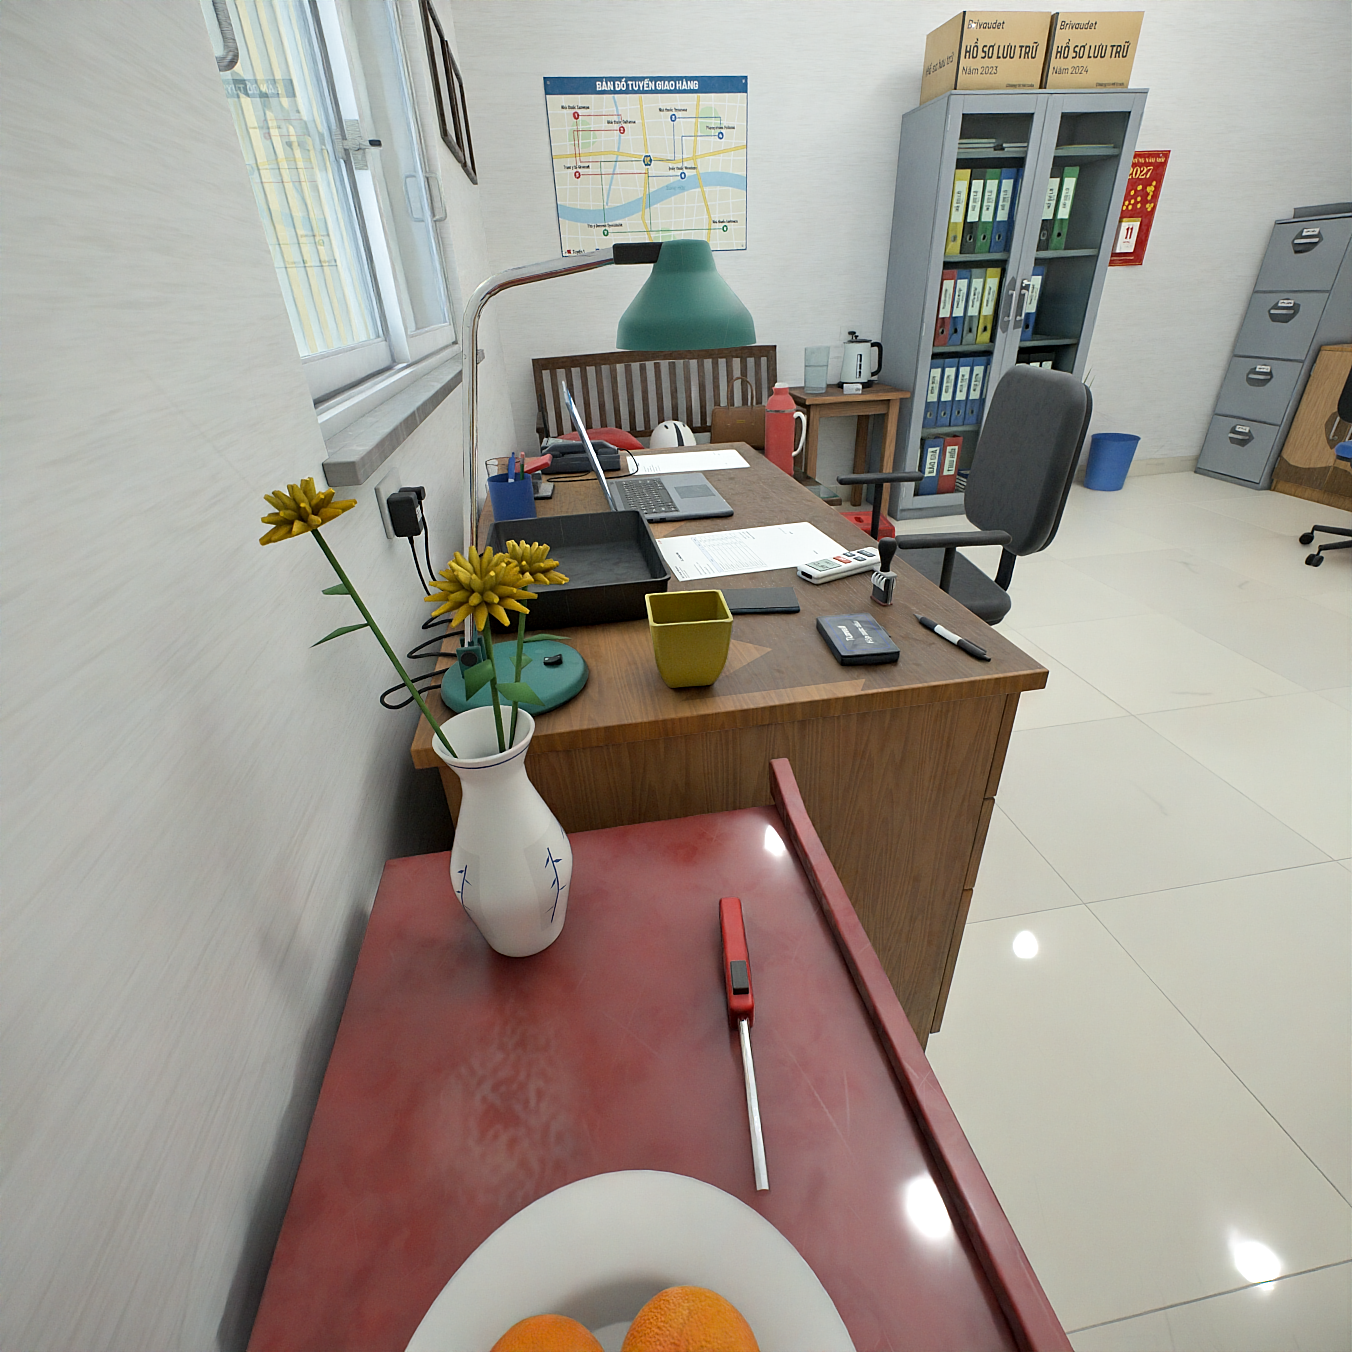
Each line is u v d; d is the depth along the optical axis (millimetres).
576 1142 437
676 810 797
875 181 3326
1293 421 3737
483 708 518
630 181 3162
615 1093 463
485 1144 438
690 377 3530
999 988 1263
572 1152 432
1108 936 1352
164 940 378
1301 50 3358
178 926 392
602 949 565
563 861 536
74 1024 311
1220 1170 995
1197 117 3423
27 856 296
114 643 366
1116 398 4060
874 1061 475
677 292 587
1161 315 3868
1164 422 4185
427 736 709
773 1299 317
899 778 831
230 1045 428
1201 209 3633
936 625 866
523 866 508
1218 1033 1173
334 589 443
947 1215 395
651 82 3004
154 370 432
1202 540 3268
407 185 1629
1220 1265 901
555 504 1471
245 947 458
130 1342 321
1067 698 2109
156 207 456
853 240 3433
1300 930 1346
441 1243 393
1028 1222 950
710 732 752
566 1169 424
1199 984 1254
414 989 539
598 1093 463
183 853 404
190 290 487
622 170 3138
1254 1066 1122
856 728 783
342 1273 383
